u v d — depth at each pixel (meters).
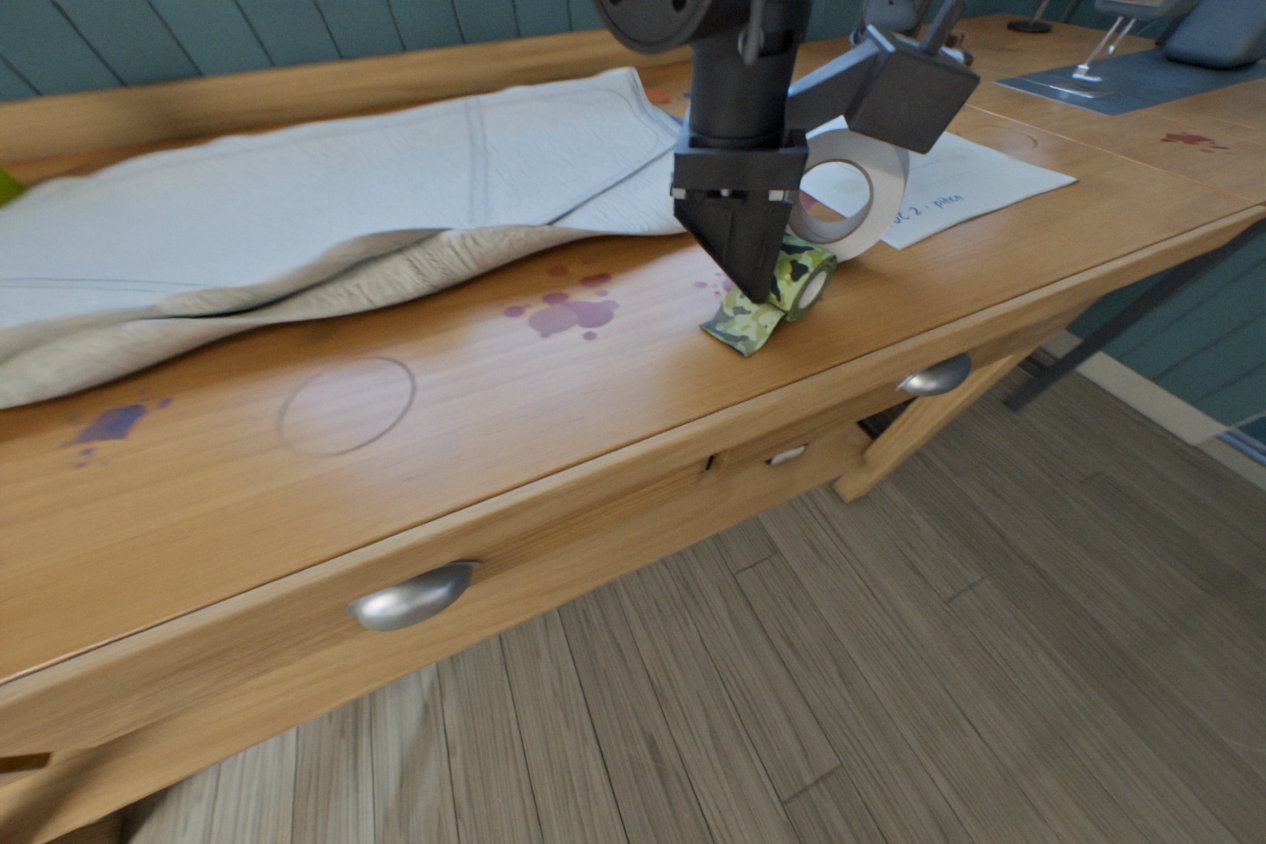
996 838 0.694
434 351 0.307
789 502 1.076
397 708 0.823
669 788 0.742
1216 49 0.669
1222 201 0.418
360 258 0.313
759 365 0.291
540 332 0.317
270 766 0.772
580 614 0.922
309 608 0.223
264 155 0.474
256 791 0.751
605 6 0.147
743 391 0.276
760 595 0.938
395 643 0.735
